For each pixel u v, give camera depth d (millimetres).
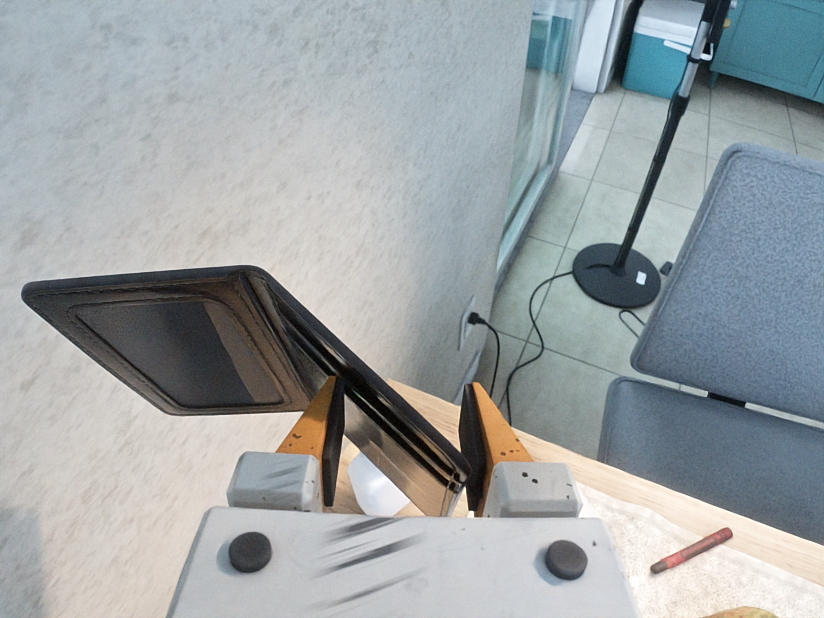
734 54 2363
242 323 142
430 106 517
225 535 69
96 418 248
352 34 344
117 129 206
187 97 235
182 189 255
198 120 248
